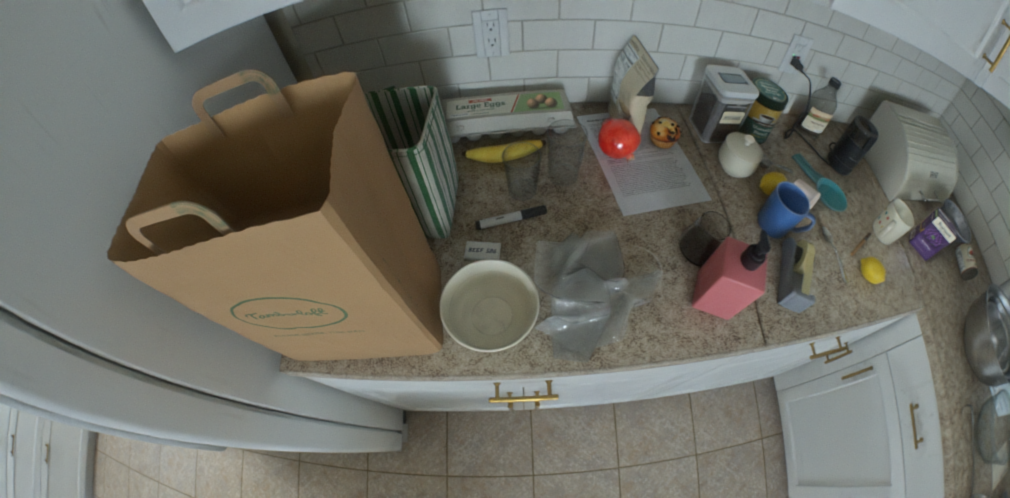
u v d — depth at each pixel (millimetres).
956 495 251
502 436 1324
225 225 233
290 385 640
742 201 676
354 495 1232
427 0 604
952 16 179
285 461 1301
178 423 347
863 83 640
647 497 1147
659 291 602
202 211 214
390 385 701
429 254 588
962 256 490
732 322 560
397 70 750
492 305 609
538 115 740
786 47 621
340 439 805
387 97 562
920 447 428
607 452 1255
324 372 581
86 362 226
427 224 634
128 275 303
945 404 379
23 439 703
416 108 584
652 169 730
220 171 394
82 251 236
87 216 242
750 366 843
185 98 385
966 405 330
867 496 565
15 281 146
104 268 267
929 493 342
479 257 655
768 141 756
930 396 438
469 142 805
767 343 533
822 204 656
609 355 560
